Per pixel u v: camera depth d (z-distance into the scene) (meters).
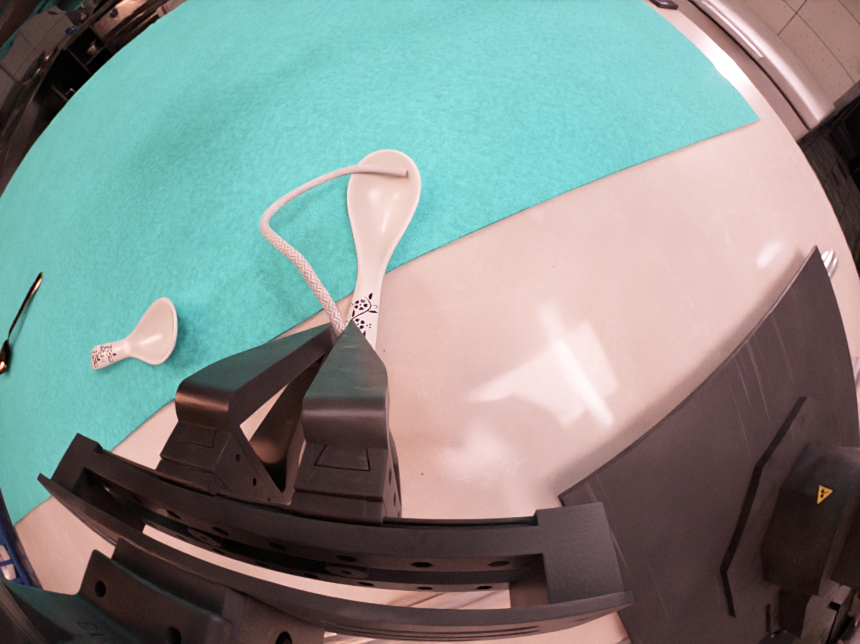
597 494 0.163
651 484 0.163
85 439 0.060
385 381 0.083
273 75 0.233
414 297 0.205
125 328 0.195
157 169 0.218
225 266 0.203
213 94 0.231
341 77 0.231
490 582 0.067
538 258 0.210
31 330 0.191
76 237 0.208
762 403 0.170
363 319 0.188
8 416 0.170
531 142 0.221
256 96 0.229
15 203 0.223
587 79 0.235
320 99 0.226
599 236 0.214
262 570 0.174
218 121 0.225
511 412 0.195
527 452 0.192
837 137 1.565
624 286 0.209
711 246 0.216
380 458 0.069
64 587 0.137
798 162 0.245
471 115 0.224
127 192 0.215
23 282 0.200
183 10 0.269
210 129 0.223
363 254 0.198
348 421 0.071
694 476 0.163
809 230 0.227
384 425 0.071
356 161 0.216
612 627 0.168
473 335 0.202
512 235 0.212
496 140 0.220
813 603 0.085
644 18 0.267
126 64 0.256
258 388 0.084
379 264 0.198
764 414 0.169
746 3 0.506
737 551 0.144
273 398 0.194
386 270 0.204
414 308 0.204
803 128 0.445
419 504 0.186
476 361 0.200
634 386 0.198
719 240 0.217
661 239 0.215
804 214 0.230
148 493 0.054
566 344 0.202
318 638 0.051
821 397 0.170
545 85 0.232
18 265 0.204
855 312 0.214
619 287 0.208
